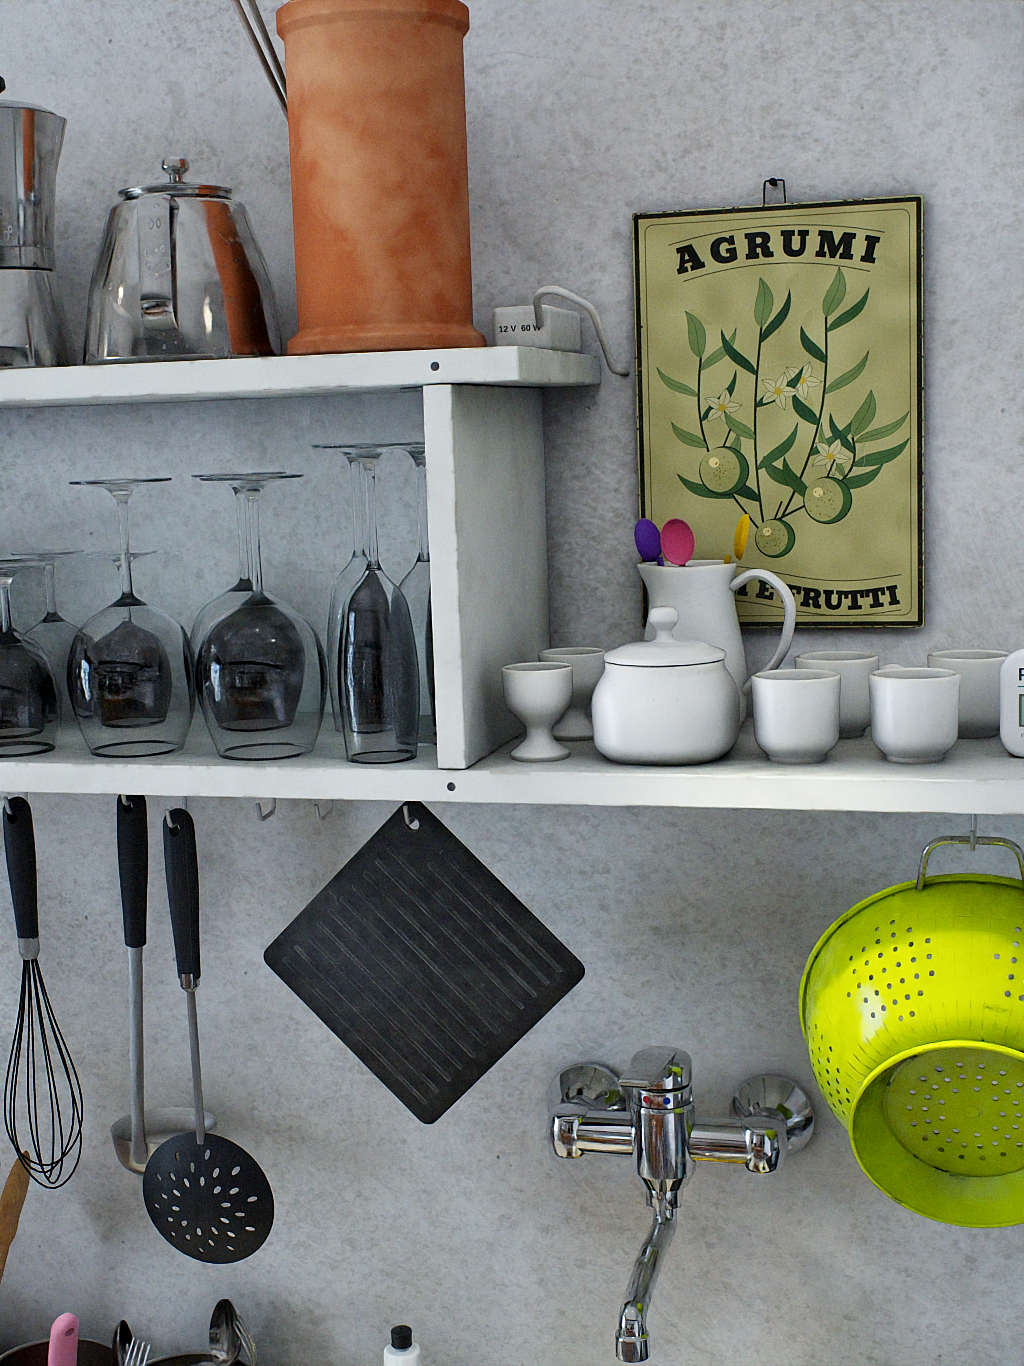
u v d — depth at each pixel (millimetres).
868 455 1375
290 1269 1614
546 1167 1537
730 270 1383
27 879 1466
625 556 1446
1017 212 1333
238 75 1475
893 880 1425
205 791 1302
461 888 1374
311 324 1297
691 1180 1504
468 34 1421
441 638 1241
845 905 1438
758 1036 1473
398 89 1255
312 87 1266
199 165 1495
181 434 1532
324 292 1283
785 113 1366
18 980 1645
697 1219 1508
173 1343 1656
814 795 1186
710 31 1371
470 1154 1554
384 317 1273
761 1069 1476
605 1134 1430
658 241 1394
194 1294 1643
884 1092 1233
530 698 1260
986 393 1357
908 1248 1463
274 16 1461
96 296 1340
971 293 1350
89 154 1519
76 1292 1675
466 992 1386
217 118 1485
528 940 1366
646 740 1230
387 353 1221
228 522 1532
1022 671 1214
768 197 1378
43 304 1381
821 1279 1486
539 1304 1556
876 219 1350
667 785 1211
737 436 1399
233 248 1336
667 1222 1417
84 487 1563
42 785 1336
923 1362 1472
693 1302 1518
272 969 1427
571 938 1502
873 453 1374
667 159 1394
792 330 1377
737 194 1384
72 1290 1676
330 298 1281
